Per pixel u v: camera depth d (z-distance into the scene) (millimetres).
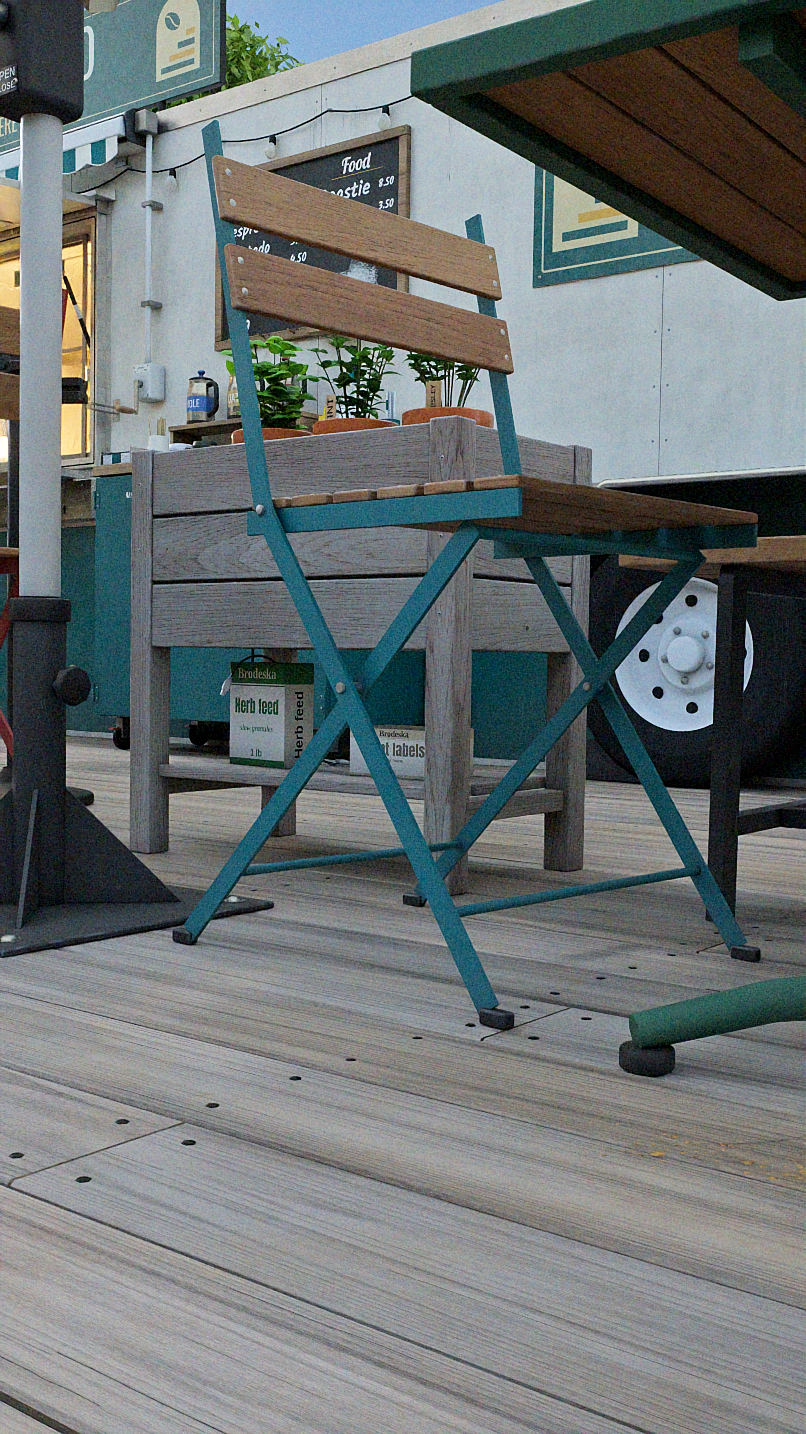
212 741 4896
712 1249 756
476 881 1994
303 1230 773
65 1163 868
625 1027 1212
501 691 4160
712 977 1410
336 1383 610
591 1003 1296
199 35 4887
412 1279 714
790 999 1088
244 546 2070
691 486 3671
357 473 1936
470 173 4177
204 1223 780
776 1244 764
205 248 4849
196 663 4281
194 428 4699
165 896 1739
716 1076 1072
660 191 1259
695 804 3134
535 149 1126
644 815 2895
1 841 1711
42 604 1672
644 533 1553
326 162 4492
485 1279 715
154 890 1737
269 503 1389
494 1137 928
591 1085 1043
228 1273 717
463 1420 582
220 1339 647
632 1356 638
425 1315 675
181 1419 579
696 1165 890
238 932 1602
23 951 1464
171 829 2529
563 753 2090
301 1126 944
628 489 3703
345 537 1953
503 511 1199
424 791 1878
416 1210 803
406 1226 780
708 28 907
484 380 4167
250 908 1725
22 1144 900
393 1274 719
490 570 1909
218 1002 1275
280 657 2429
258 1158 882
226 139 4775
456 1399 598
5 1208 796
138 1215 789
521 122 1099
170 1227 774
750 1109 993
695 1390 609
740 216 1325
